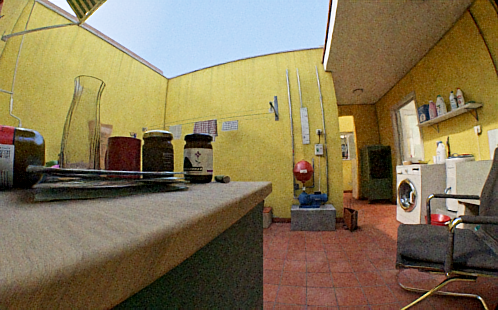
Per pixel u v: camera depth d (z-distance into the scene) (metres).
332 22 1.581
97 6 1.026
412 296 0.654
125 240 0.052
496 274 0.209
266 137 2.839
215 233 0.112
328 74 2.587
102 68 2.077
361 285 0.920
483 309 0.293
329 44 1.956
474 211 0.847
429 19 1.086
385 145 3.470
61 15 1.264
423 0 0.838
